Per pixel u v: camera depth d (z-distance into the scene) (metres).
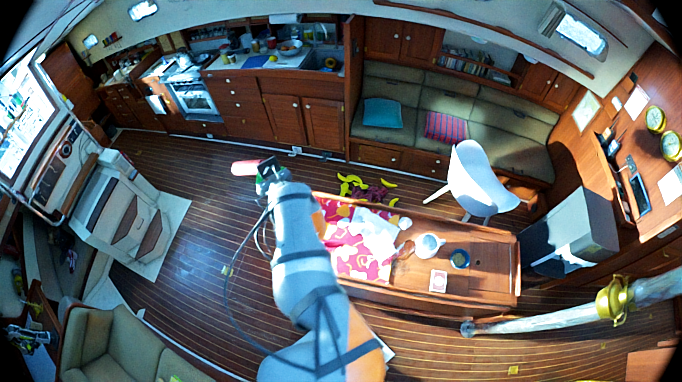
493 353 1.320
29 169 0.724
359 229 1.067
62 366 0.493
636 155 0.671
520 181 1.761
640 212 0.611
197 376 0.969
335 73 1.421
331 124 1.839
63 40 1.120
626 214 0.711
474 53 1.541
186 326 1.452
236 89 1.701
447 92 1.831
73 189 1.192
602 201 0.762
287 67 1.523
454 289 0.927
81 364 0.642
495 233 1.049
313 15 1.520
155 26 1.342
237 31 1.834
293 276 0.421
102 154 1.442
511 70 1.620
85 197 1.363
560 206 0.976
